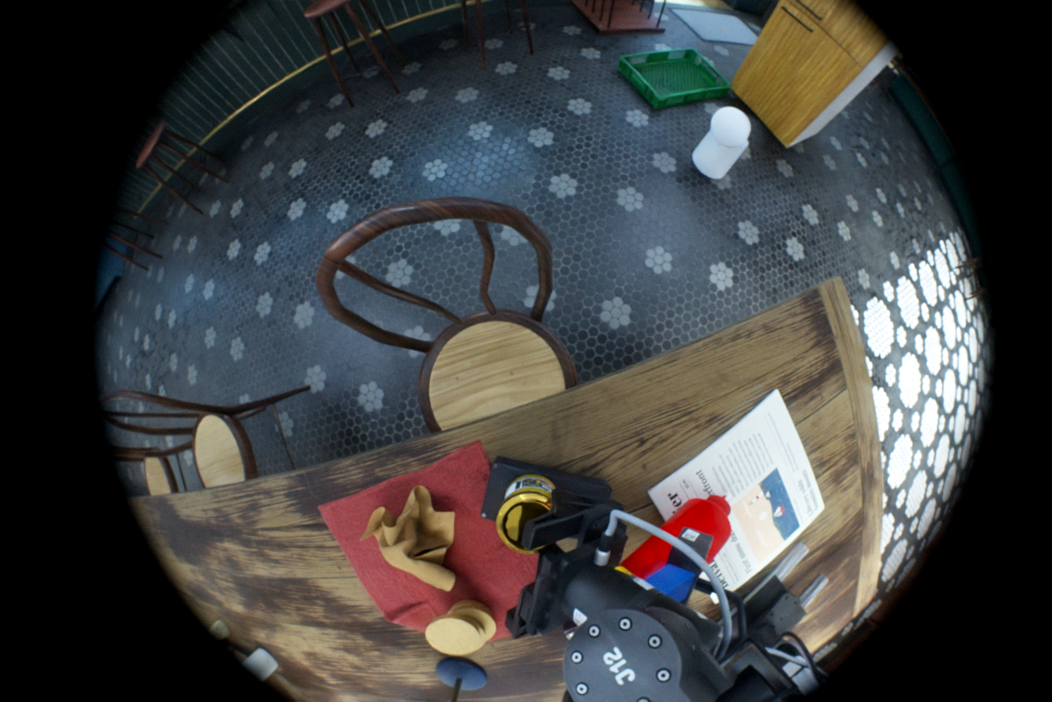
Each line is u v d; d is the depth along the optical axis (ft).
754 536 1.187
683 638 0.286
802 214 4.210
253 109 4.420
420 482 1.257
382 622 1.121
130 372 3.667
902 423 3.614
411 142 4.346
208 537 1.130
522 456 1.284
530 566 1.198
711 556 0.901
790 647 0.708
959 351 3.824
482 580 1.184
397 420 3.698
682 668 0.229
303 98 4.654
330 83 4.694
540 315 2.279
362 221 0.959
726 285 3.989
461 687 1.012
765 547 1.174
